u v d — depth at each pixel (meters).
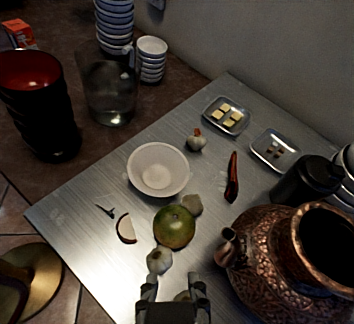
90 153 0.598
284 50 0.647
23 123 0.446
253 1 0.631
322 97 0.652
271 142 0.652
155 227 0.423
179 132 0.613
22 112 0.420
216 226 0.491
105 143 0.623
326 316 0.317
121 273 0.412
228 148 0.614
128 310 0.386
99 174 0.506
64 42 0.812
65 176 0.553
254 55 0.707
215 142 0.617
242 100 0.729
